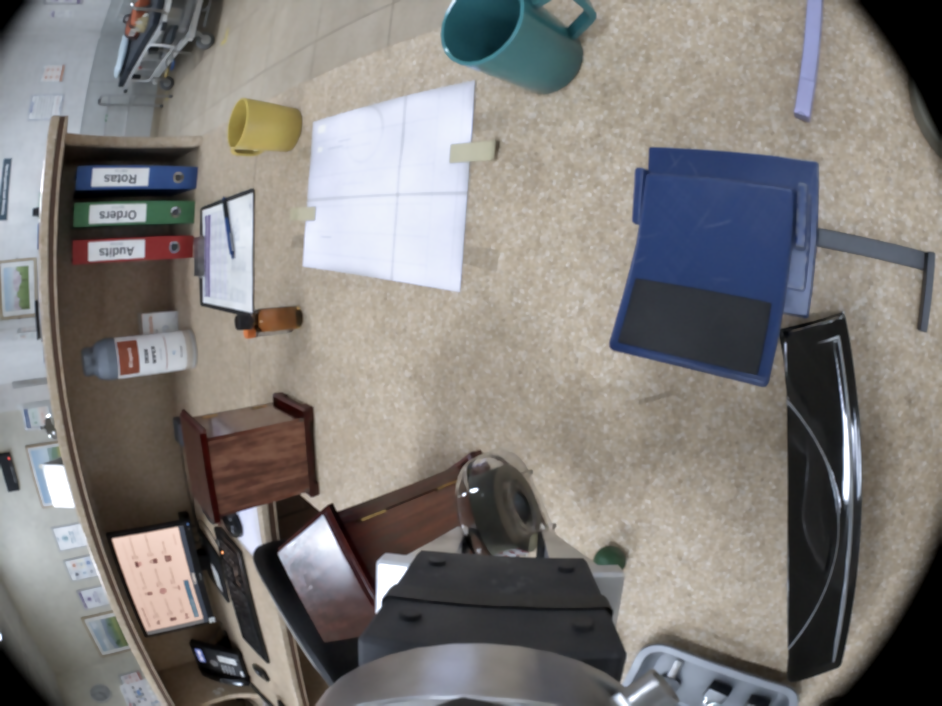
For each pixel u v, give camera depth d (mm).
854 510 193
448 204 455
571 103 349
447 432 490
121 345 939
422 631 101
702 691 292
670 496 326
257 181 753
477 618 110
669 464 326
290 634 1010
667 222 257
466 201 439
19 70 2935
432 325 489
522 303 409
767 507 269
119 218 886
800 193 202
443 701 56
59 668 3347
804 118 218
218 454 572
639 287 260
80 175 788
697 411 309
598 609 112
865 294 212
